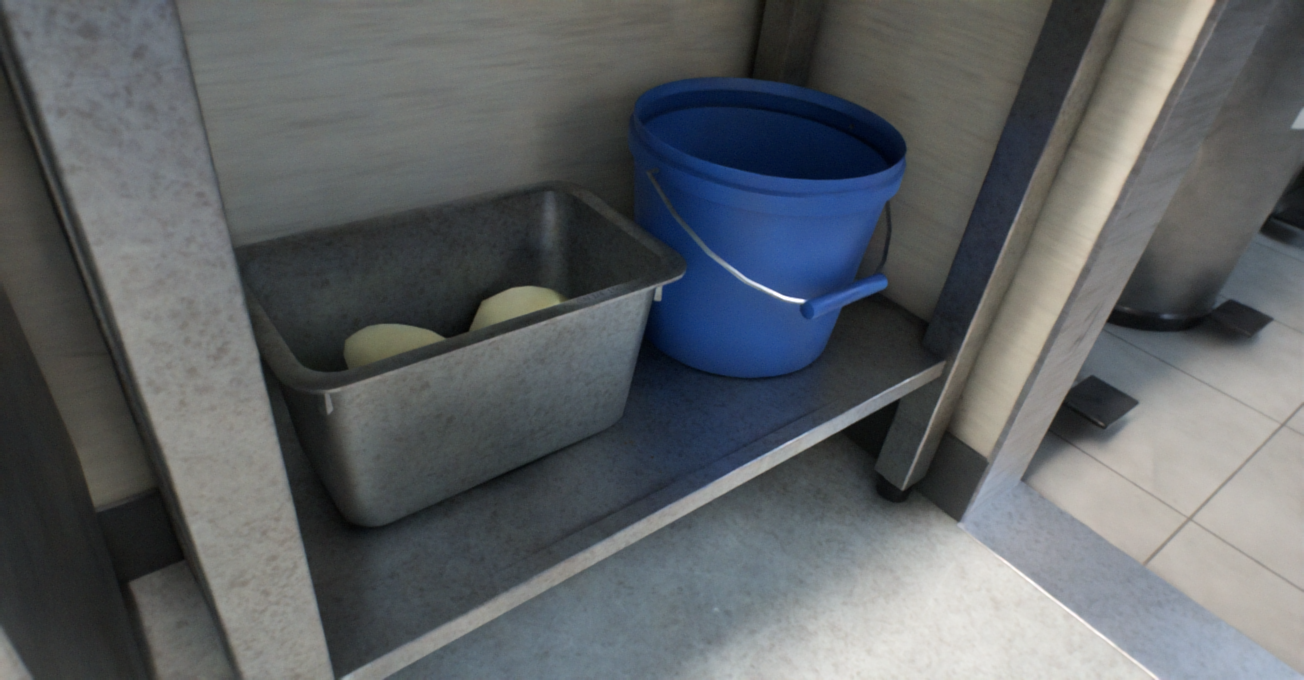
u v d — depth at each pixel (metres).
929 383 0.763
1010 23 0.654
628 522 0.541
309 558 0.491
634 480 0.573
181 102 0.228
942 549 0.815
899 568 0.789
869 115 0.693
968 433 0.810
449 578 0.490
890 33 0.743
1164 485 0.931
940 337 0.737
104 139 0.221
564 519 0.537
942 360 0.739
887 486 0.850
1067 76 0.582
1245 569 0.837
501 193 0.590
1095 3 0.553
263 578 0.343
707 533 0.799
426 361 0.425
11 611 0.191
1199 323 1.242
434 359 0.428
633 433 0.614
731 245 0.597
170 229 0.245
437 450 0.495
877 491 0.866
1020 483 0.904
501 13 0.630
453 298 0.597
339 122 0.596
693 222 0.600
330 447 0.453
